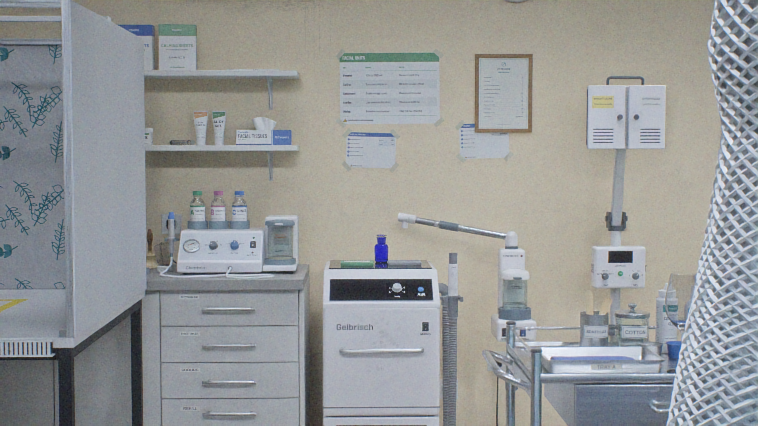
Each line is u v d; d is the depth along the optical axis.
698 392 0.223
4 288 4.198
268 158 4.690
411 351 4.254
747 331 0.217
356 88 4.825
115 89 3.656
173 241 4.462
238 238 4.465
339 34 4.812
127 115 3.854
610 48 4.842
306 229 4.854
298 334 4.326
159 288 4.257
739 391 0.217
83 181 3.211
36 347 3.089
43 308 3.693
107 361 4.307
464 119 4.844
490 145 4.851
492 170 4.859
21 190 4.180
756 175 0.217
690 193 4.885
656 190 4.881
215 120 4.707
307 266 4.745
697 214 4.890
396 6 4.811
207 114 4.710
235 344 4.276
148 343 4.307
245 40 4.804
